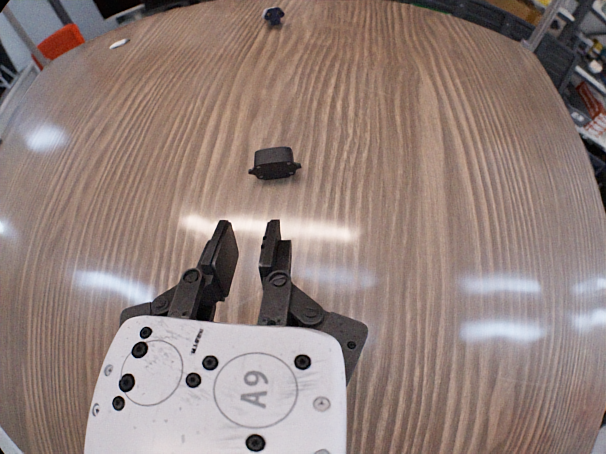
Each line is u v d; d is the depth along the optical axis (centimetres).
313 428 6.3
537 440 16.4
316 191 26.3
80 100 33.8
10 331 20.2
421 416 19.4
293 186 26.5
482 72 33.4
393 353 21.5
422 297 23.0
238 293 23.3
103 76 35.4
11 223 26.0
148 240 24.9
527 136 29.3
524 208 25.7
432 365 20.9
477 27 39.5
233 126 29.1
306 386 7.4
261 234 25.0
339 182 26.6
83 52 41.5
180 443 5.3
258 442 5.6
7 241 25.0
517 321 21.7
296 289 12.2
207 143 28.4
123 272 23.8
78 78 36.9
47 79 40.3
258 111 29.7
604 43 52.4
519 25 51.8
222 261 13.8
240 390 7.0
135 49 37.5
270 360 8.1
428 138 28.4
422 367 20.9
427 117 29.5
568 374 18.8
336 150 27.8
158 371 7.2
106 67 36.5
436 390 20.1
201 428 5.8
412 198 26.0
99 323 22.0
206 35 36.5
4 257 24.0
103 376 6.7
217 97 30.8
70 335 21.2
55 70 41.2
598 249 23.7
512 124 29.9
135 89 32.8
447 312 22.4
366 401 20.1
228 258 14.8
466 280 23.3
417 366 21.0
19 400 16.4
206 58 33.9
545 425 16.9
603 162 108.1
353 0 40.2
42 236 25.2
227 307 22.9
